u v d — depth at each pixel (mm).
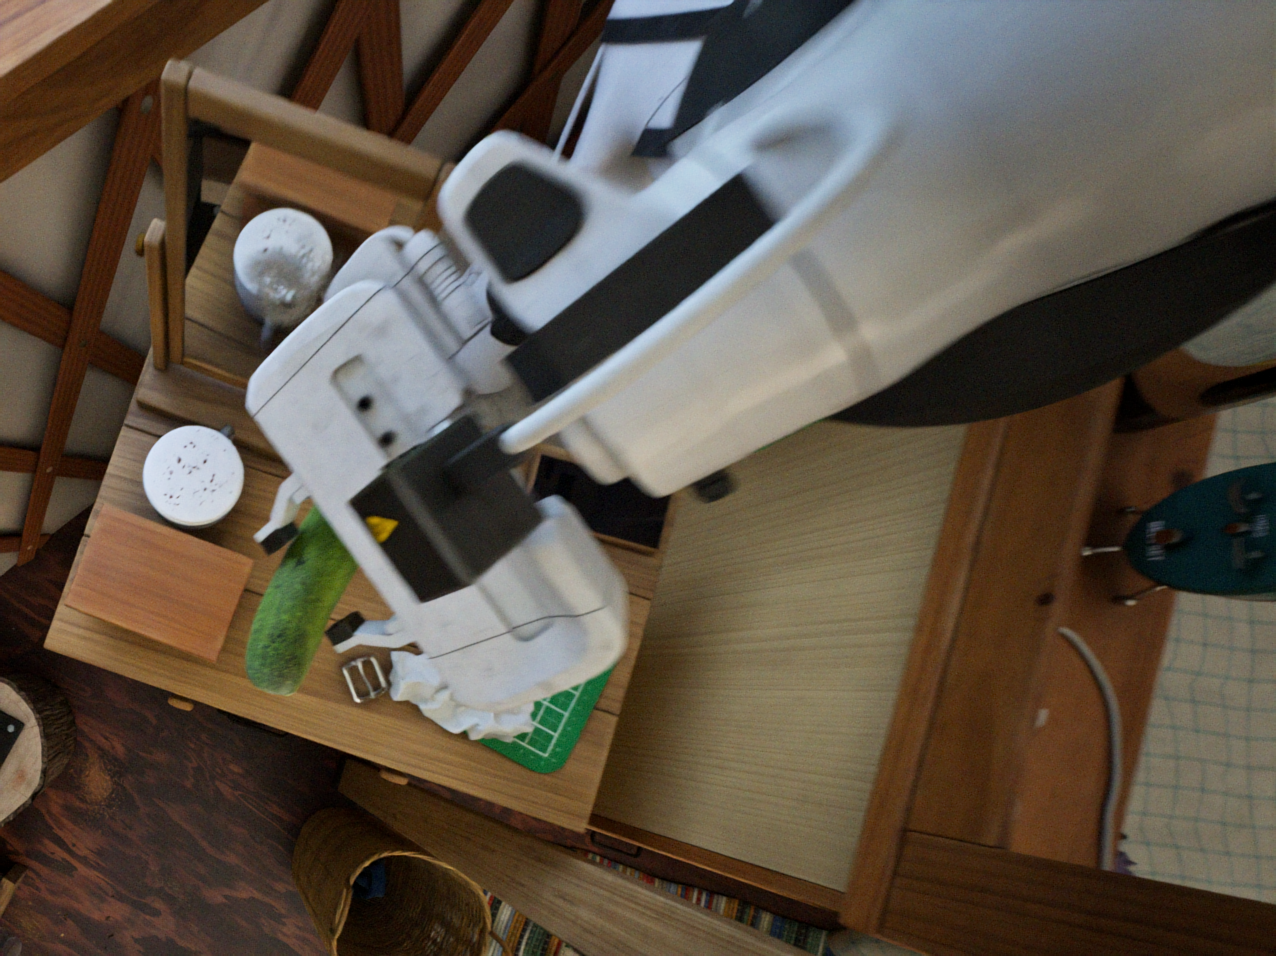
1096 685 409
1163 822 753
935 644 418
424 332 196
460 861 748
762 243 99
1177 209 98
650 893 472
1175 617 758
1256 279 140
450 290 188
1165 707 759
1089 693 408
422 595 158
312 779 1364
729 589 630
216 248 378
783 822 501
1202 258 141
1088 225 103
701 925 423
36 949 1340
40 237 639
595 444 165
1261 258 139
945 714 401
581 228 143
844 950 930
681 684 649
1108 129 94
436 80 725
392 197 298
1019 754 362
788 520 590
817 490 570
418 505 142
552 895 574
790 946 411
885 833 410
